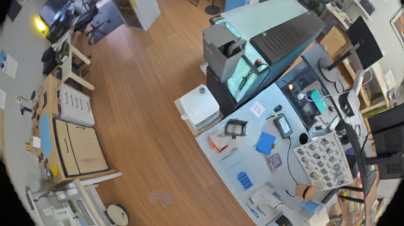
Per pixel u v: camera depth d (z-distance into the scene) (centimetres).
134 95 165.7
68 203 51.2
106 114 157.1
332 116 78.3
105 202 115.5
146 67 178.6
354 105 42.5
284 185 63.6
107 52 190.9
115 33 204.6
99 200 112.8
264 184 64.7
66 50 121.6
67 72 117.4
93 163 106.7
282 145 72.2
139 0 152.0
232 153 71.7
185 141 147.8
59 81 101.7
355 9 107.9
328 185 50.0
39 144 58.7
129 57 185.2
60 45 116.0
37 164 50.7
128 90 168.0
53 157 58.2
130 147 144.2
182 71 175.6
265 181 65.6
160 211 118.6
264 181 65.6
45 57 101.0
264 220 56.2
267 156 70.6
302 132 74.1
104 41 200.0
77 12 215.3
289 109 79.4
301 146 64.5
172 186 130.5
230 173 67.9
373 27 87.7
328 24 184.1
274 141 71.7
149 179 132.3
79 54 155.9
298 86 86.6
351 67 151.7
